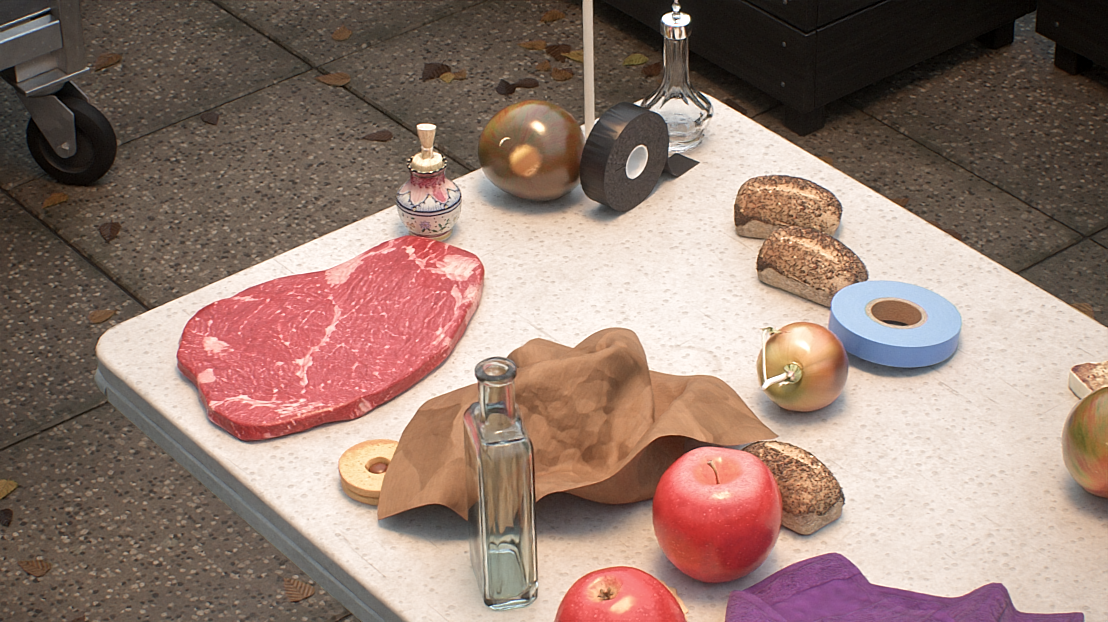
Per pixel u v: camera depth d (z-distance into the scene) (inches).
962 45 159.41
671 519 74.52
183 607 120.87
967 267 88.25
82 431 131.34
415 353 83.99
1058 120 152.47
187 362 83.81
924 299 85.48
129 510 126.43
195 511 126.28
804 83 148.33
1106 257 141.42
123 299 140.22
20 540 124.80
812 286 86.30
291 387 82.65
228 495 81.49
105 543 124.53
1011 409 82.13
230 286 88.26
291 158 150.86
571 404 79.63
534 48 159.89
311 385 82.76
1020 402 82.40
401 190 89.62
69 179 148.72
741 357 84.57
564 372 79.61
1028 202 145.98
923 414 82.04
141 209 147.05
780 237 87.05
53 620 120.30
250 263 142.64
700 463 75.32
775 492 74.96
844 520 78.12
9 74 144.99
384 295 86.46
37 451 130.14
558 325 86.14
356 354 83.82
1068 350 84.48
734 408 80.24
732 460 75.29
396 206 91.86
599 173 89.56
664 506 74.73
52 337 137.64
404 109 154.78
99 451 130.05
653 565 76.73
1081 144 150.39
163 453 129.84
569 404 79.62
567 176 90.38
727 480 75.12
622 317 86.41
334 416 82.04
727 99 154.84
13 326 138.49
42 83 144.56
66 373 135.14
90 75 158.75
